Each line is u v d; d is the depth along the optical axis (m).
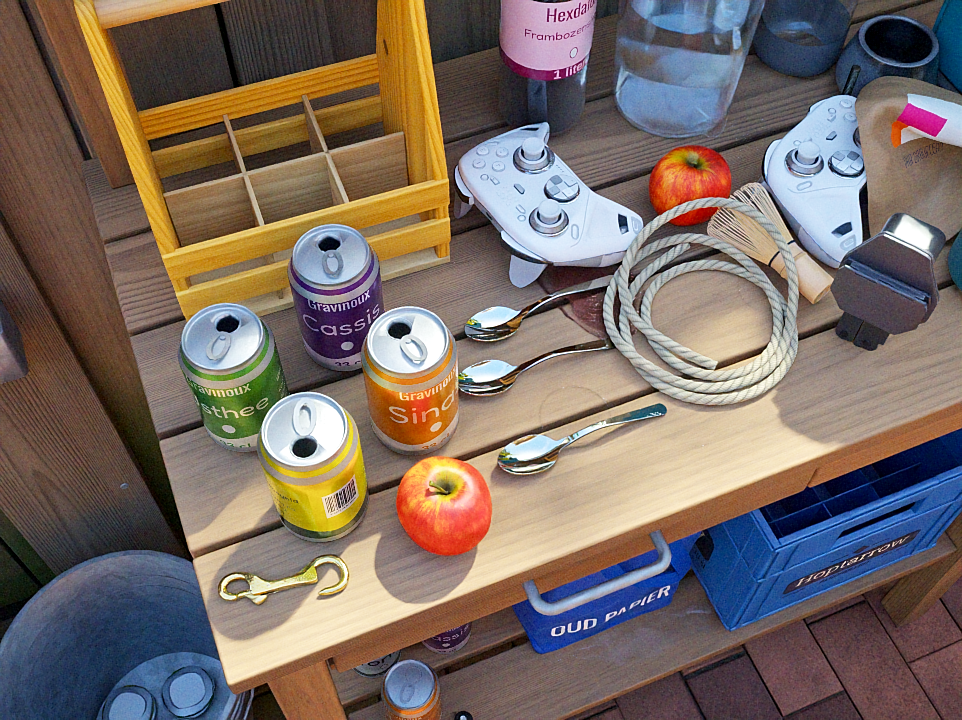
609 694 1.303
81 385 1.228
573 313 0.886
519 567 0.765
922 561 1.397
